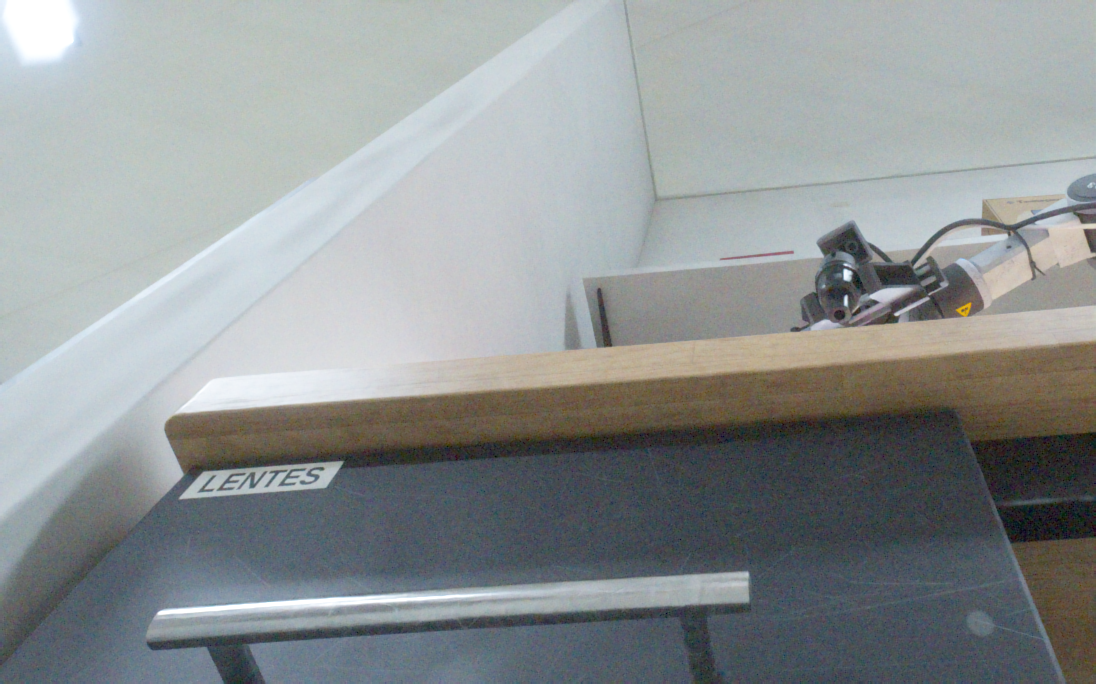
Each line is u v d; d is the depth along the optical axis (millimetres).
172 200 2372
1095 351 340
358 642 267
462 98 944
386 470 350
